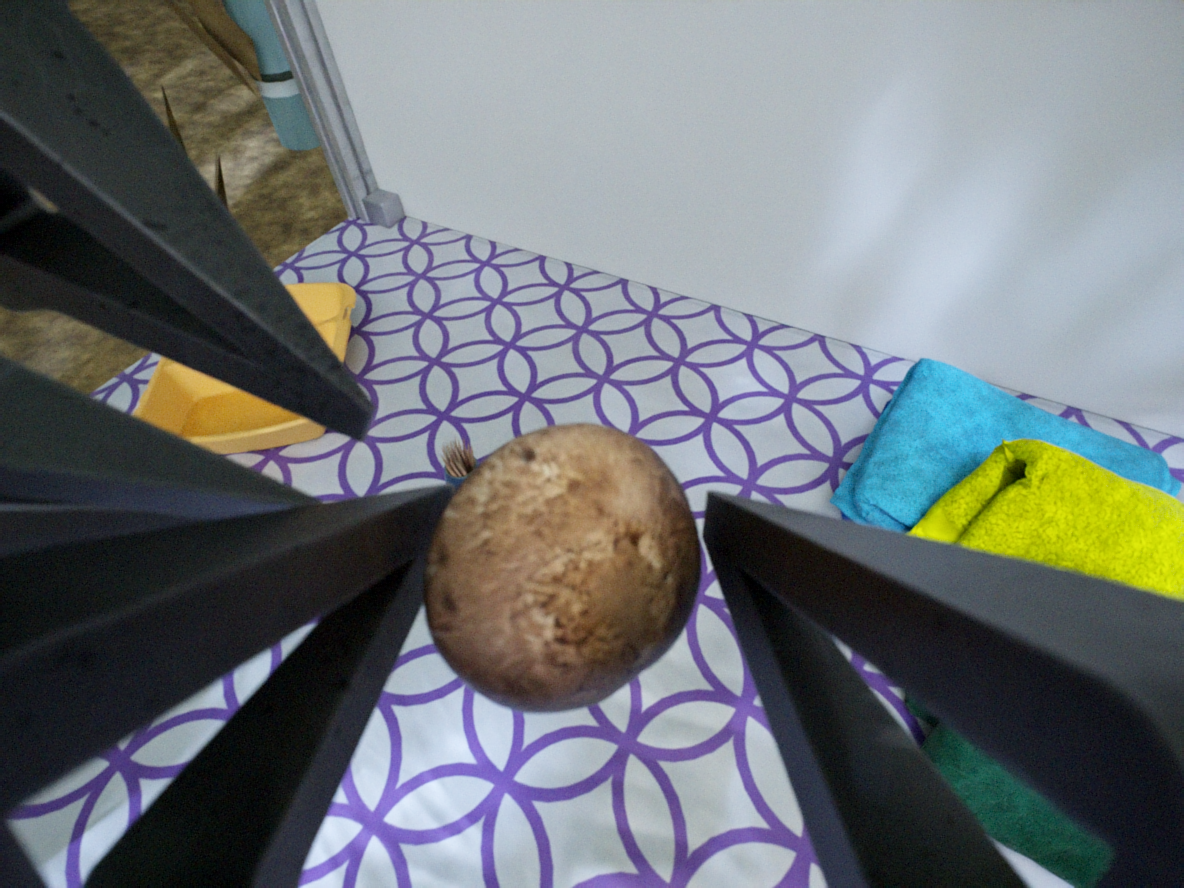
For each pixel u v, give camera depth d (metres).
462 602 0.079
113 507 0.072
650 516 0.085
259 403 0.602
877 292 0.561
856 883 0.056
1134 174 0.406
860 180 0.497
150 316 0.088
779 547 0.073
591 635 0.080
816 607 0.063
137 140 0.075
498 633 0.078
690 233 0.618
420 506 0.088
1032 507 0.362
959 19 0.394
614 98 0.554
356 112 0.735
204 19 1.513
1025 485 0.364
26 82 0.068
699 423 0.556
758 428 0.549
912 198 0.487
